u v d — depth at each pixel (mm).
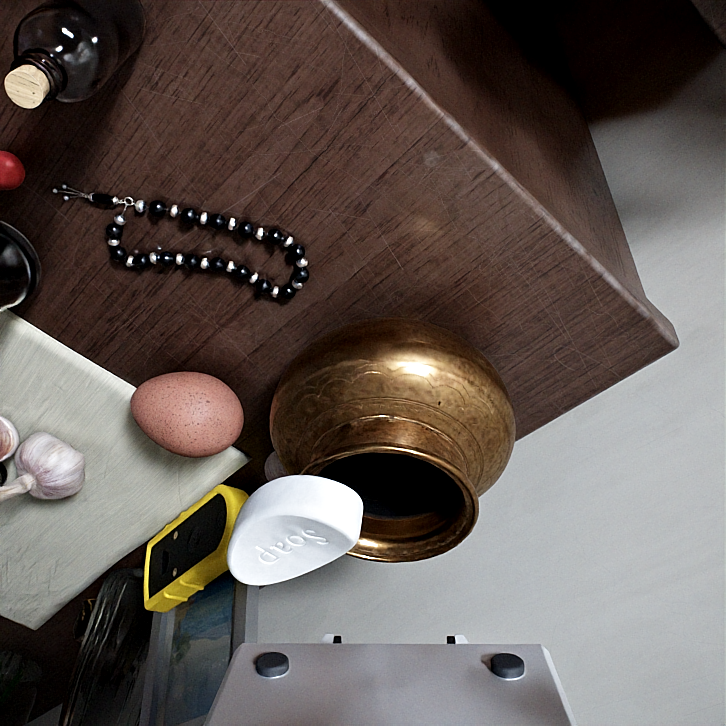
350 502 370
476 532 560
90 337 517
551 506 516
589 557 465
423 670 134
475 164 404
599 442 515
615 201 674
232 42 373
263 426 561
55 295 495
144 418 495
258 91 389
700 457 444
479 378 406
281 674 133
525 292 457
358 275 461
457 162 405
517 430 538
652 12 838
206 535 590
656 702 379
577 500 500
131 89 395
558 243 432
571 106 741
